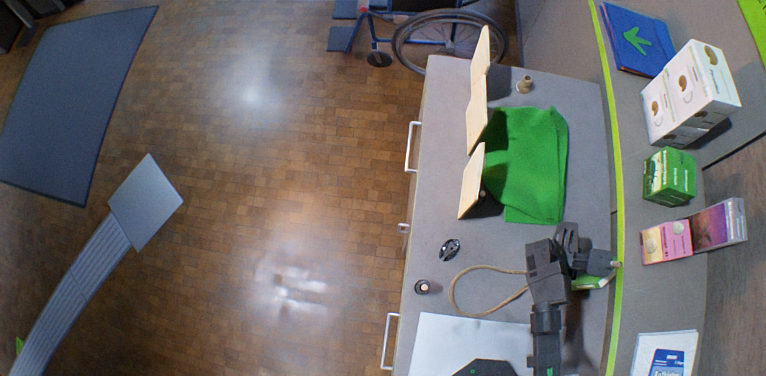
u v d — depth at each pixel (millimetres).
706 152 598
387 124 2088
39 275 1795
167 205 1956
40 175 2014
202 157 2042
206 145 2064
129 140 2084
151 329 1741
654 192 555
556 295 543
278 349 1736
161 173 2013
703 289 535
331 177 2001
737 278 450
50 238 1880
